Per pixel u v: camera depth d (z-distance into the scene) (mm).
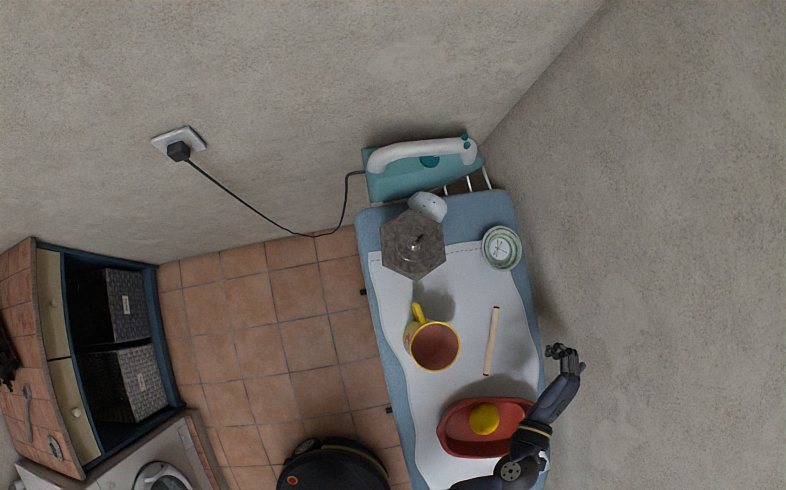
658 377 330
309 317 1422
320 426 1360
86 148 331
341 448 1193
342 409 1386
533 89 519
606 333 453
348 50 367
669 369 309
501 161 718
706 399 233
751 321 175
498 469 375
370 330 1453
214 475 1138
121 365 904
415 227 533
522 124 592
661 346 328
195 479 1000
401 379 590
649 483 306
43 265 532
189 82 324
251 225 1114
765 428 119
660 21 204
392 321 601
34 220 414
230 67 330
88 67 196
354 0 277
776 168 123
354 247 1490
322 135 597
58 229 529
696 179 242
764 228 154
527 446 374
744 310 187
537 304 677
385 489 1115
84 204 493
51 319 535
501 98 566
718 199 215
